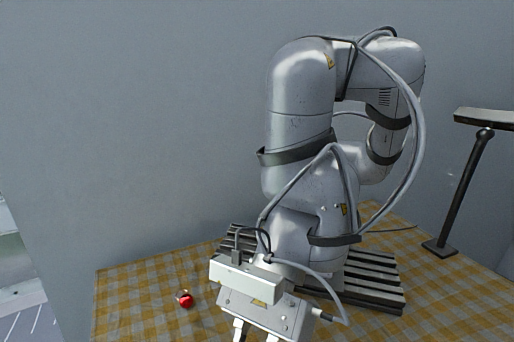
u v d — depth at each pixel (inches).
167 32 23.04
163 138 26.42
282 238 15.29
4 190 22.94
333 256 14.27
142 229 29.39
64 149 23.46
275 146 13.11
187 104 26.05
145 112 24.86
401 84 11.08
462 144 46.83
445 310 22.86
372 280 24.13
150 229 29.77
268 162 13.58
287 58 11.49
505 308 23.55
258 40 26.31
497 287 25.28
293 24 27.03
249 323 15.65
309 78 11.27
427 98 38.87
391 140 15.85
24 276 350.75
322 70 11.32
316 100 11.72
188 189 29.66
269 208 13.28
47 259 26.61
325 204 13.02
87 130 23.59
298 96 11.62
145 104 24.60
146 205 28.48
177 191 29.23
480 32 37.54
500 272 74.72
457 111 24.81
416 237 31.17
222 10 24.03
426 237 31.17
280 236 15.36
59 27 20.22
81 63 21.54
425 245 29.33
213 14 23.88
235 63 26.31
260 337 20.71
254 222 35.31
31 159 22.78
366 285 23.09
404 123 14.72
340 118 34.08
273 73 11.92
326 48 12.15
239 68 26.65
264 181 14.53
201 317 22.19
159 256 28.40
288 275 14.66
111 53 22.07
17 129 21.63
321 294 23.61
